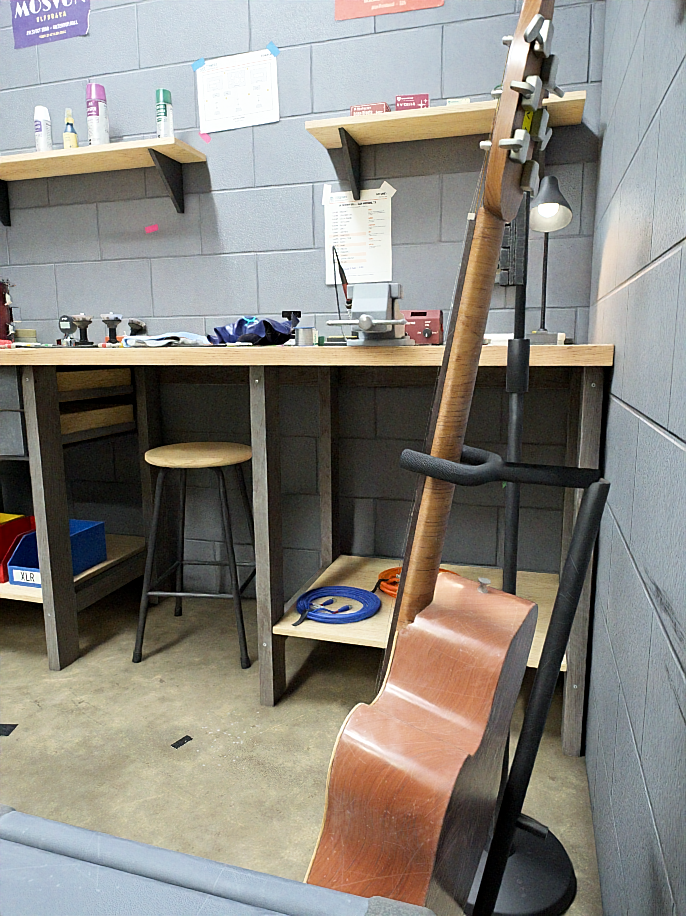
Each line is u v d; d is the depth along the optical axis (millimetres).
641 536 838
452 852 589
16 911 288
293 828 1216
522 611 633
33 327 2413
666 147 779
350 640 1538
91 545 2028
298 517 2228
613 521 1123
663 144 799
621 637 971
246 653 1824
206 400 2255
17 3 2208
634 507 904
